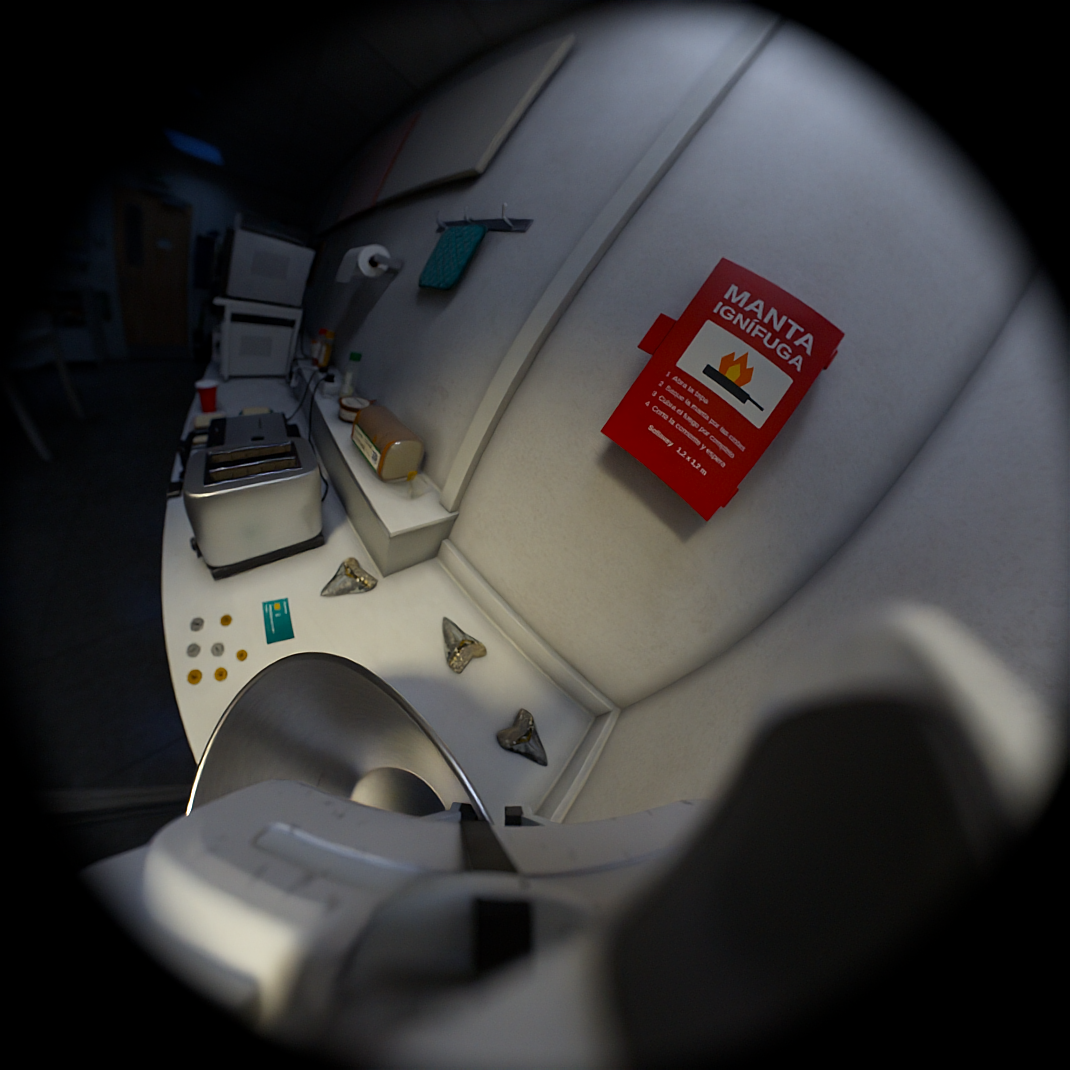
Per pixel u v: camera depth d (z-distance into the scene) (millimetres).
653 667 419
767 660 235
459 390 484
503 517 506
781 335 161
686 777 191
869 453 166
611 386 341
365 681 148
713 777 164
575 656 504
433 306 462
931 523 88
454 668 436
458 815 83
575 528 434
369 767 177
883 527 151
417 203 382
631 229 225
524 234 305
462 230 331
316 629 341
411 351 534
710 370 221
